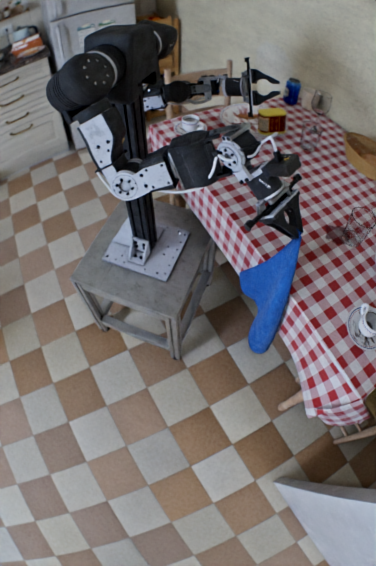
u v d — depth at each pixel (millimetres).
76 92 436
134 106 650
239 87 721
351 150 942
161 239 1148
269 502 1054
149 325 1491
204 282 1456
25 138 1864
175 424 1250
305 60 1119
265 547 929
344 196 904
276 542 939
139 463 1152
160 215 1222
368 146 1013
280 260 673
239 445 1201
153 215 1022
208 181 553
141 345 1438
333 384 657
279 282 685
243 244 831
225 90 741
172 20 1840
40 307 1523
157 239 1141
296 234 574
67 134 2348
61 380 1331
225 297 1574
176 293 1046
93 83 442
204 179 551
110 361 1392
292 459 1156
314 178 940
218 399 1311
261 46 1299
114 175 559
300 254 780
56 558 846
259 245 792
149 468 1142
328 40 937
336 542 656
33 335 1440
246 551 923
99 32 481
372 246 802
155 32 565
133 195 575
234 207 859
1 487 1010
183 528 993
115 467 1135
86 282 1062
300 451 1175
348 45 870
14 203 1924
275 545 931
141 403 1295
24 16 1449
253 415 1271
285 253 645
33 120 1790
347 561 614
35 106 1721
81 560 860
